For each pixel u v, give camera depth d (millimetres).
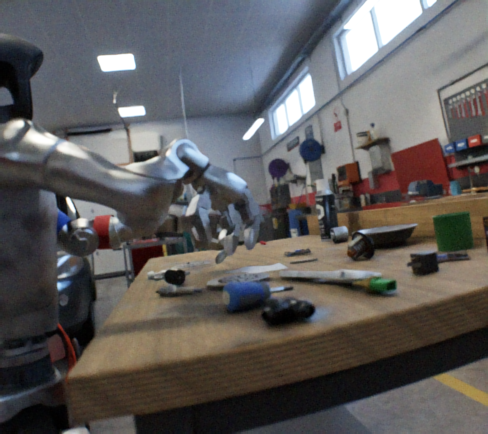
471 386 1710
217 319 428
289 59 7754
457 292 381
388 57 4641
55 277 543
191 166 622
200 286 680
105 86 7714
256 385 320
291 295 504
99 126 10355
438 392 1723
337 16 5634
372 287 437
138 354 331
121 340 382
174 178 477
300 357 331
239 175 11032
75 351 1695
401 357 384
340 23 5713
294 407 354
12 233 495
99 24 5355
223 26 6030
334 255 854
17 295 491
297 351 332
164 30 5863
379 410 1665
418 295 399
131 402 297
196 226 628
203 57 7098
